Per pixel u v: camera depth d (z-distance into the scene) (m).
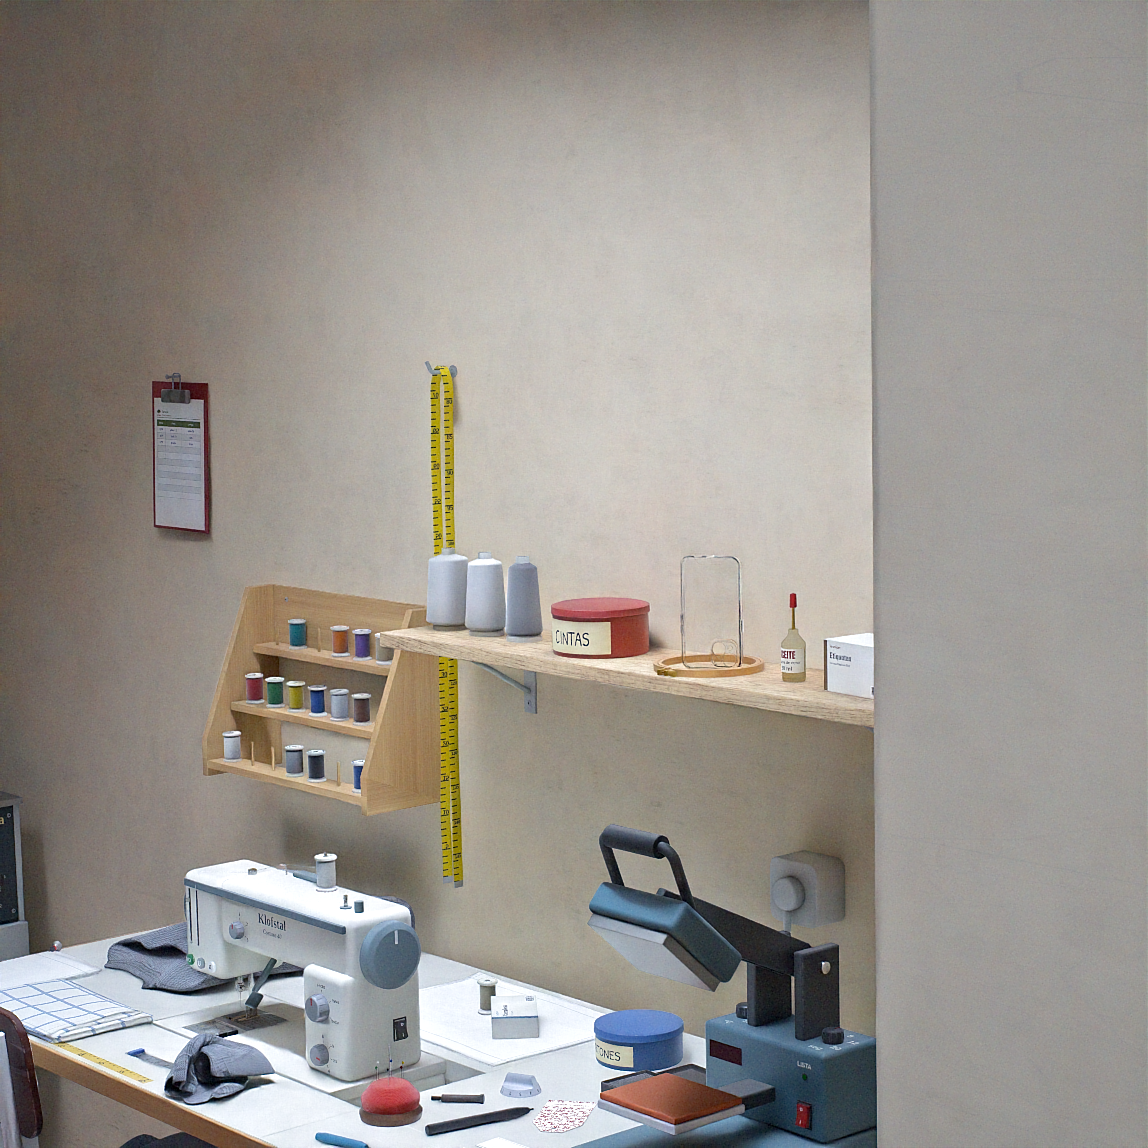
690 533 3.243
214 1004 3.478
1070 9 0.449
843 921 3.102
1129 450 0.449
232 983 3.579
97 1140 4.580
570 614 3.211
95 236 4.287
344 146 3.728
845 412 3.019
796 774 3.139
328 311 3.797
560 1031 3.312
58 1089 4.674
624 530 3.339
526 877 3.565
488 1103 3.040
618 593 3.360
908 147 0.481
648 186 3.242
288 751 3.765
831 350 3.027
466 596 3.435
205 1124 3.010
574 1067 3.170
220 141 3.974
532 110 3.399
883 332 0.490
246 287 3.957
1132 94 0.441
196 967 3.378
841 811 3.087
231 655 3.926
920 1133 0.502
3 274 4.541
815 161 3.018
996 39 0.462
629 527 3.331
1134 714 0.453
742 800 3.217
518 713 3.544
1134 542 0.450
